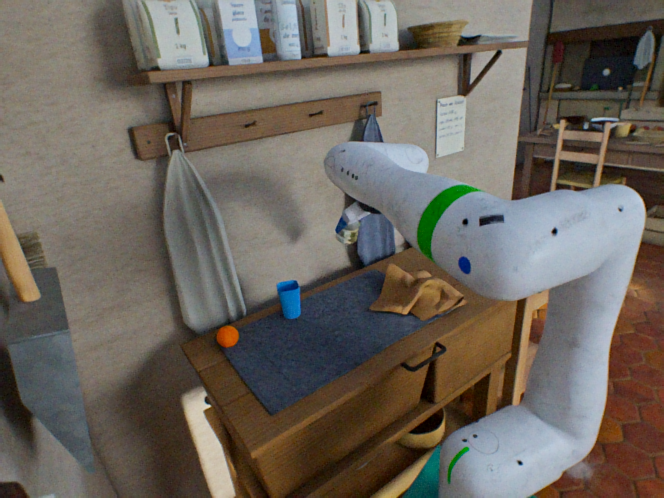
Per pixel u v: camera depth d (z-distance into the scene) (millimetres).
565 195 527
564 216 495
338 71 1270
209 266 1154
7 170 877
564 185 4138
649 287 2614
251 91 1131
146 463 1295
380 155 767
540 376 695
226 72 868
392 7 1087
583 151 3220
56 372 451
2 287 763
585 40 4838
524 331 1386
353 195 796
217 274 1164
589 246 498
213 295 1177
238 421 857
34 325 450
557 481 1505
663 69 4350
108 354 1120
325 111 1258
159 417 1272
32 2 820
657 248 3078
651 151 2819
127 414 1207
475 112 1704
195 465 1412
